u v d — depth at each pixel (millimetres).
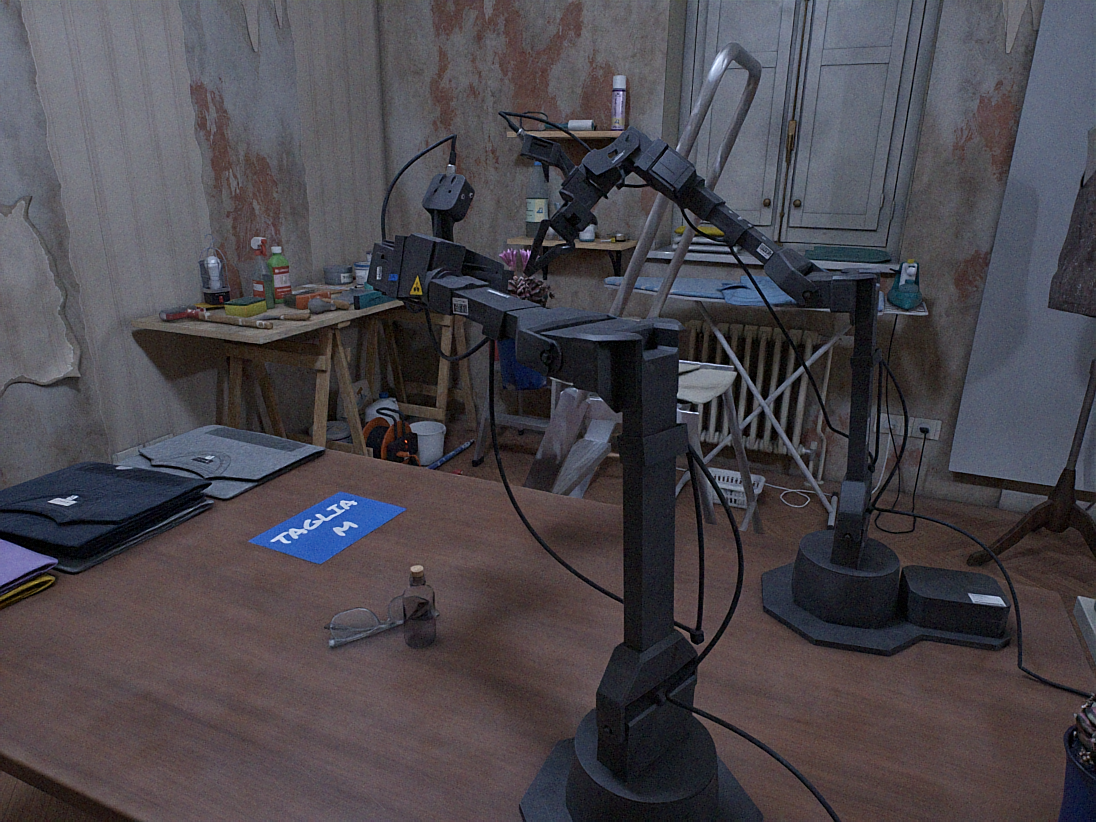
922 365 2978
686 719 643
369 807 669
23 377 2220
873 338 870
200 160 2689
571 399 1374
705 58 3204
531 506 1268
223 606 969
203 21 2618
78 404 2394
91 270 2370
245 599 985
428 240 698
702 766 615
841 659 882
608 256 3371
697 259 3171
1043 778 713
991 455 2932
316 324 2490
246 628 924
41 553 1077
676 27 3089
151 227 2545
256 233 2984
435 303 689
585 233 3184
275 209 3060
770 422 3161
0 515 1125
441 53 3405
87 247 2347
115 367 2496
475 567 1072
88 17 2247
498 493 1316
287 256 3161
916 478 3014
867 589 911
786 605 974
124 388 2538
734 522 570
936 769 722
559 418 1394
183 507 1194
